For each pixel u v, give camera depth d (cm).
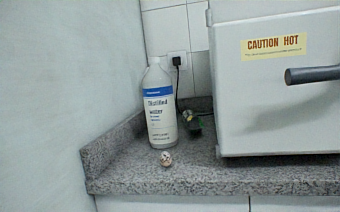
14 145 26.0
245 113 33.7
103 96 49.2
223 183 34.3
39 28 31.4
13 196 25.4
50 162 31.6
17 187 26.0
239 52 31.7
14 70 26.8
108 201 41.2
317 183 31.6
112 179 39.0
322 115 31.7
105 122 49.2
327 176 32.2
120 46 61.2
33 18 30.4
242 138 34.7
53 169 32.1
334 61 29.7
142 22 84.0
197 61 83.7
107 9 54.4
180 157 45.5
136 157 48.1
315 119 32.0
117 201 40.8
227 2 34.1
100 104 47.6
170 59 84.7
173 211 39.1
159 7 81.3
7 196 24.7
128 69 66.2
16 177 26.0
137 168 42.5
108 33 54.1
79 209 37.4
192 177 36.6
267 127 33.6
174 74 86.5
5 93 25.4
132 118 61.5
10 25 26.8
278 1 32.8
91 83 44.5
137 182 37.1
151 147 53.5
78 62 40.5
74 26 40.0
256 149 34.7
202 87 85.8
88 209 40.0
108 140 46.3
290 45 30.2
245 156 42.3
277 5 33.0
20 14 28.3
